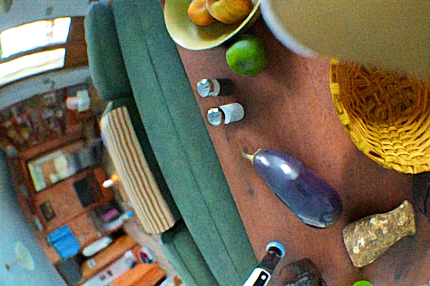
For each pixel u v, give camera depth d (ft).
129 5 1.192
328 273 1.141
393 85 0.530
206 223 1.632
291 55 0.803
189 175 1.541
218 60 1.074
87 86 7.952
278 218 1.267
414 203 0.604
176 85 1.475
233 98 1.127
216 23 0.939
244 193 1.381
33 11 1.685
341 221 0.959
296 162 0.880
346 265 1.016
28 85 4.590
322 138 0.882
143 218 1.804
